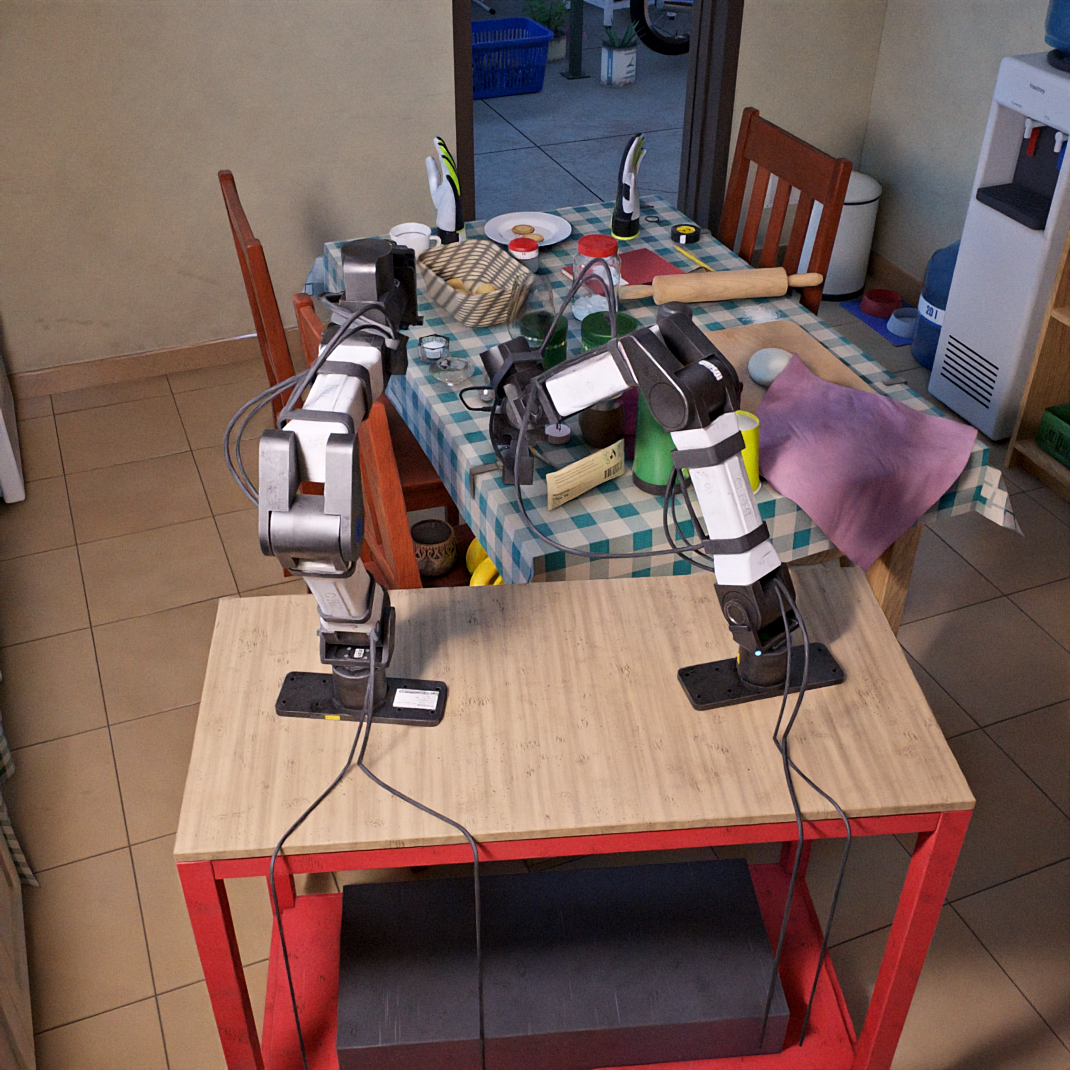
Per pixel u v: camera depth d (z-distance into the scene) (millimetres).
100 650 2716
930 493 1984
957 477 1981
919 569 2972
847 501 1934
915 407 2111
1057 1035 1986
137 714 2556
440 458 2110
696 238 2667
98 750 2474
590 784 1392
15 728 2521
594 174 5120
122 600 2856
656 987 1766
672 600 1658
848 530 1965
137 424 3488
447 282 2432
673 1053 1767
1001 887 2219
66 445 3396
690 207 4230
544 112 5775
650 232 2719
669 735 1455
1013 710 2584
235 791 1380
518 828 1340
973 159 3751
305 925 1965
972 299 3356
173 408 3561
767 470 1944
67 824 2320
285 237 3638
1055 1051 1962
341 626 1389
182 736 2507
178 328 3669
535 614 1632
